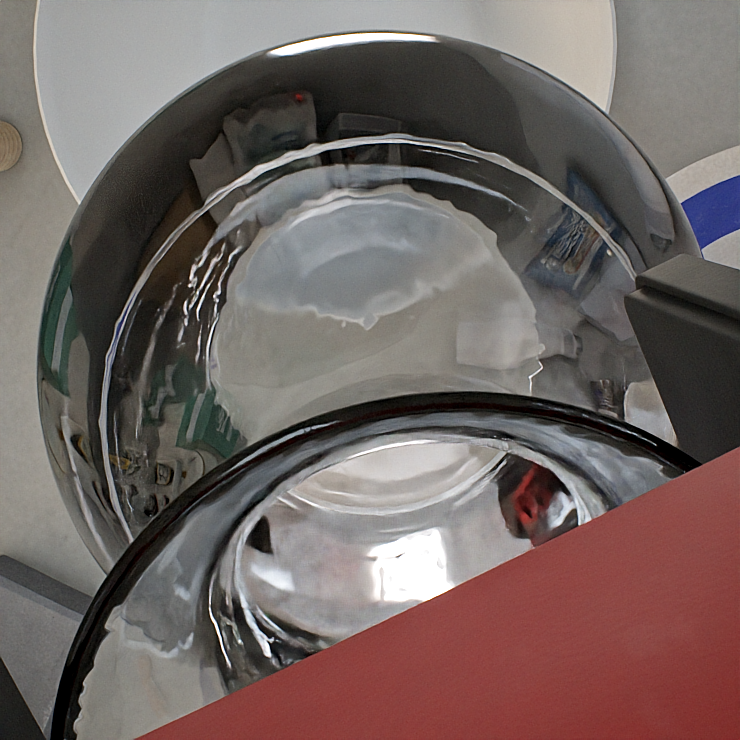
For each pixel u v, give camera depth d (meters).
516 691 0.068
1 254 0.664
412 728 0.070
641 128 0.628
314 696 0.081
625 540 0.084
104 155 0.593
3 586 0.660
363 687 0.079
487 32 0.617
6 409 0.674
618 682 0.064
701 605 0.068
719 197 0.567
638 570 0.077
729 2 0.617
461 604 0.087
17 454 0.677
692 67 0.623
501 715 0.066
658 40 0.622
